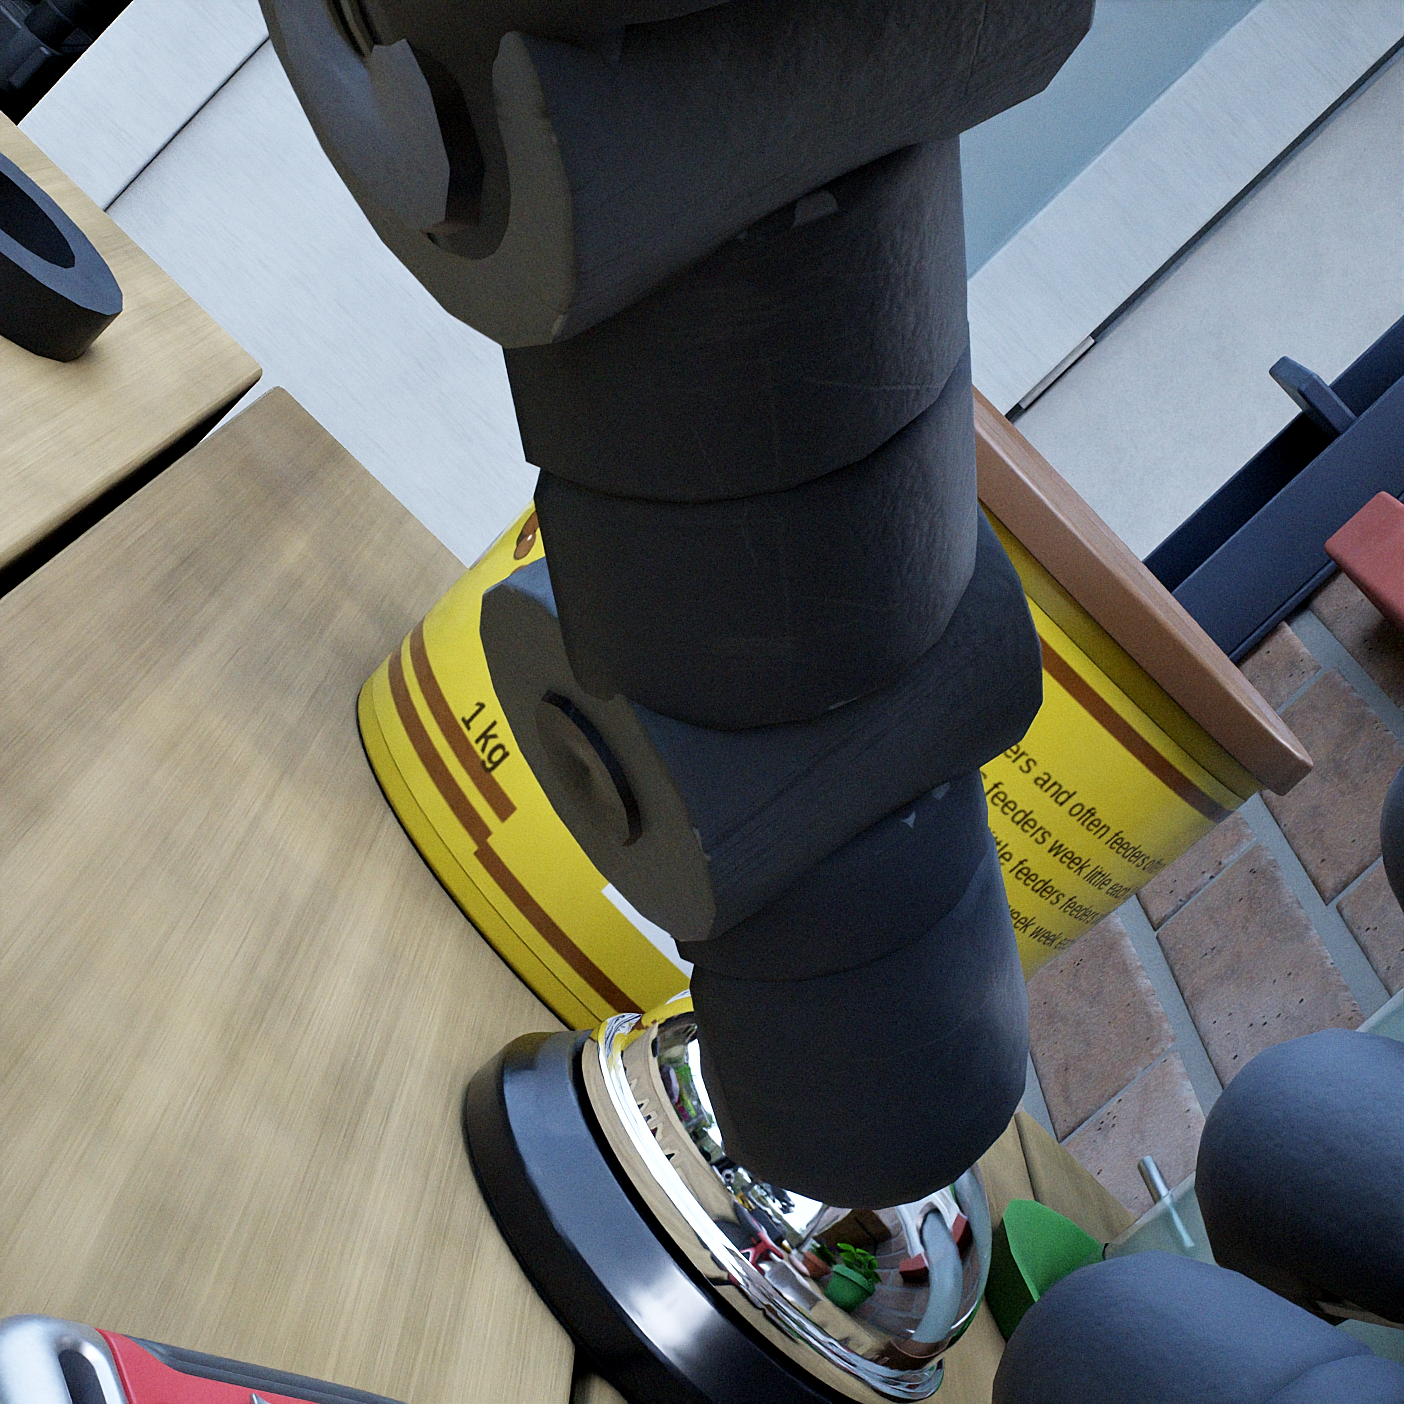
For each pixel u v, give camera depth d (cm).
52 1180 29.6
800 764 10.7
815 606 10.0
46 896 34.9
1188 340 234.8
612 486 9.5
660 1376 37.1
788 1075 12.0
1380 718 113.7
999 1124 12.6
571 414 9.3
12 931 33.4
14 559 43.8
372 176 8.8
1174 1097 100.4
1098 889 48.8
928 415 9.8
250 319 231.9
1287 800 114.4
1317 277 233.1
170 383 58.9
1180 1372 10.9
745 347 9.0
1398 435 129.6
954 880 11.6
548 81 7.6
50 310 51.8
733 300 8.8
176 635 46.8
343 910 43.2
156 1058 34.0
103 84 225.6
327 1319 32.3
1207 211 225.9
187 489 53.9
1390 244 232.2
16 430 48.1
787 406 9.2
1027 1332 11.6
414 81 8.1
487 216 8.4
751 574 9.8
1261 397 236.0
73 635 42.8
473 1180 39.1
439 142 8.2
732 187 8.3
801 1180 12.5
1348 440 129.8
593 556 9.9
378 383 233.0
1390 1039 13.0
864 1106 12.1
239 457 58.9
